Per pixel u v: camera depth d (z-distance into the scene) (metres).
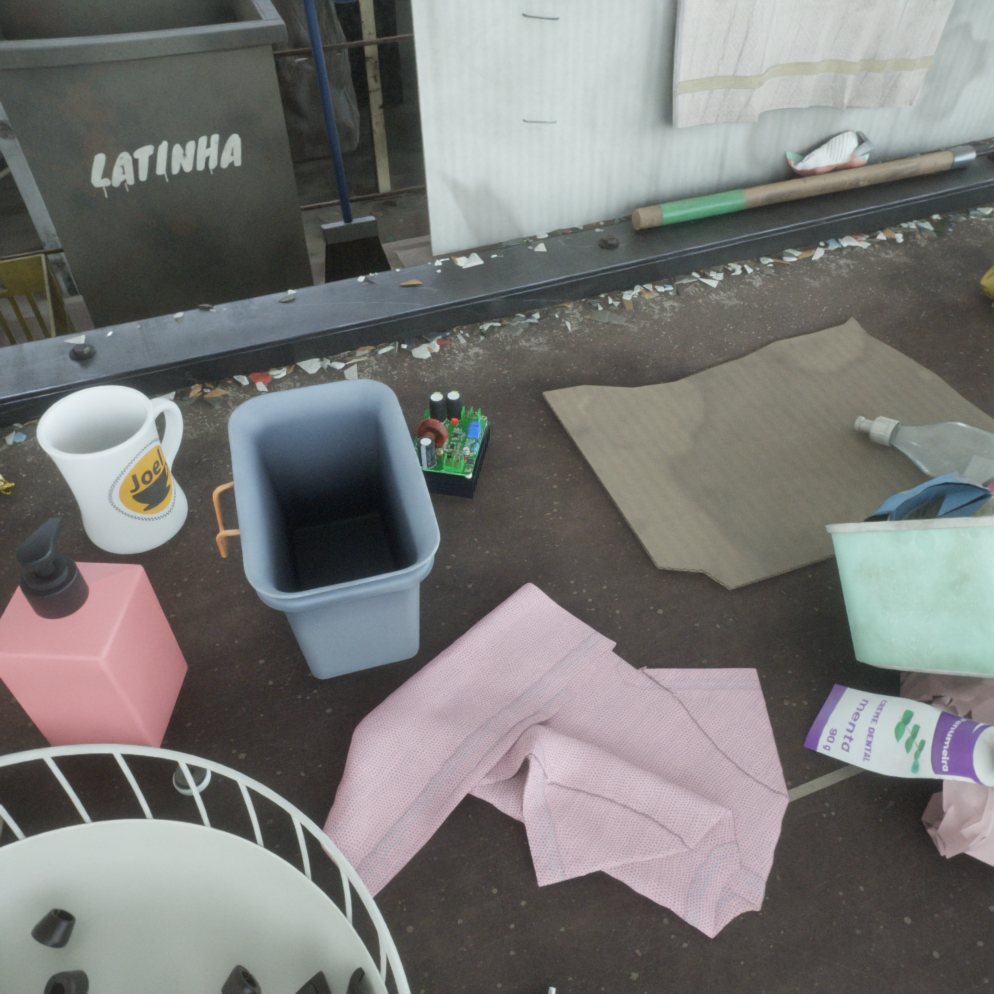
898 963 0.559
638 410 0.911
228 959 0.552
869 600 0.636
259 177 1.806
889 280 1.092
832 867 0.598
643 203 1.147
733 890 0.585
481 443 0.847
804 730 0.668
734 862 0.595
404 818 0.614
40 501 0.822
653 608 0.744
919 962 0.560
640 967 0.554
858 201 1.155
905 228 1.178
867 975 0.554
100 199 1.720
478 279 1.023
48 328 2.421
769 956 0.560
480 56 0.951
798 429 0.895
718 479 0.844
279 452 0.735
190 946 0.557
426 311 0.984
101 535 0.762
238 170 1.781
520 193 1.070
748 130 1.139
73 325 2.288
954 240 1.157
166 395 0.923
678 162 1.128
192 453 0.868
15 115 1.578
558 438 0.889
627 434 0.886
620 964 0.555
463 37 0.932
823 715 0.663
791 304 1.055
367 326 0.968
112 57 1.546
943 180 1.195
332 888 0.585
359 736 0.640
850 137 1.187
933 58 1.156
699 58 1.031
